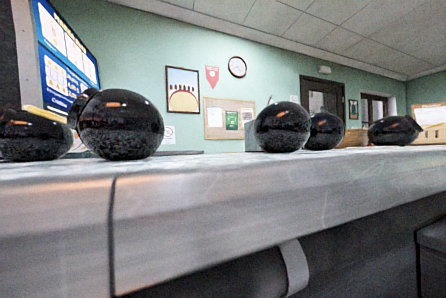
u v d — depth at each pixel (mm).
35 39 614
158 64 1439
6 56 578
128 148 154
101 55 1278
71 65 858
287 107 210
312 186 78
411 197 115
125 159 165
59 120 150
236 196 62
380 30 1846
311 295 212
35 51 609
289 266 115
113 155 155
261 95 1862
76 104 140
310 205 77
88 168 84
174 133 1481
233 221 61
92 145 146
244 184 66
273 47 1939
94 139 142
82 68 976
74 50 908
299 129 203
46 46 683
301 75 2090
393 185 106
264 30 1782
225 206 60
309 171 81
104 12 1290
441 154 147
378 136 394
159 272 51
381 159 109
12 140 209
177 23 1508
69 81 828
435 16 1670
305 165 82
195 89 1560
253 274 108
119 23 1328
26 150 219
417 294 326
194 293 94
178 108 1496
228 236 60
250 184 67
